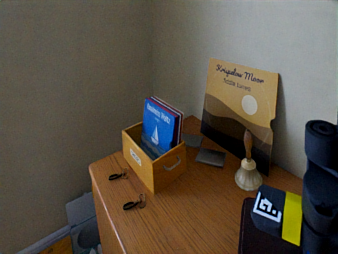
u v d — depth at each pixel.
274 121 0.577
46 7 0.801
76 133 0.861
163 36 1.072
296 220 0.212
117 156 0.596
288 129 0.544
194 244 0.344
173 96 1.001
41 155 0.752
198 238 0.356
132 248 0.331
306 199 0.193
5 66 0.690
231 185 0.492
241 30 0.673
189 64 0.895
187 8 0.905
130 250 0.327
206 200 0.447
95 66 0.942
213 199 0.450
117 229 0.367
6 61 0.693
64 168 0.811
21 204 0.677
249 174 0.489
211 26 0.785
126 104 1.050
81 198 0.789
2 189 0.640
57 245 0.712
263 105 0.576
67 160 0.823
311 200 0.185
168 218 0.399
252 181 0.484
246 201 0.401
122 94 1.036
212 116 0.709
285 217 0.219
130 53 1.079
